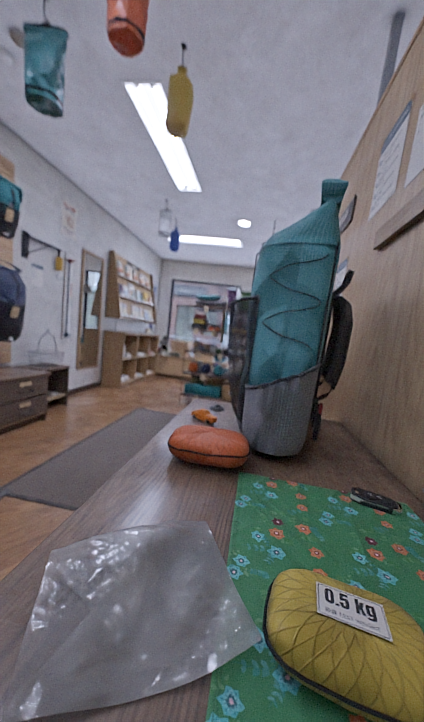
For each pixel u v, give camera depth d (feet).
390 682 0.641
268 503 1.522
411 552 1.281
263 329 2.179
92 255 11.942
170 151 7.890
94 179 9.865
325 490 1.740
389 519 1.519
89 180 9.982
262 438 1.991
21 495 4.994
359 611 0.772
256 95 5.640
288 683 0.727
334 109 5.735
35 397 8.079
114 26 3.448
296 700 0.695
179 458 1.814
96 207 11.858
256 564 1.099
